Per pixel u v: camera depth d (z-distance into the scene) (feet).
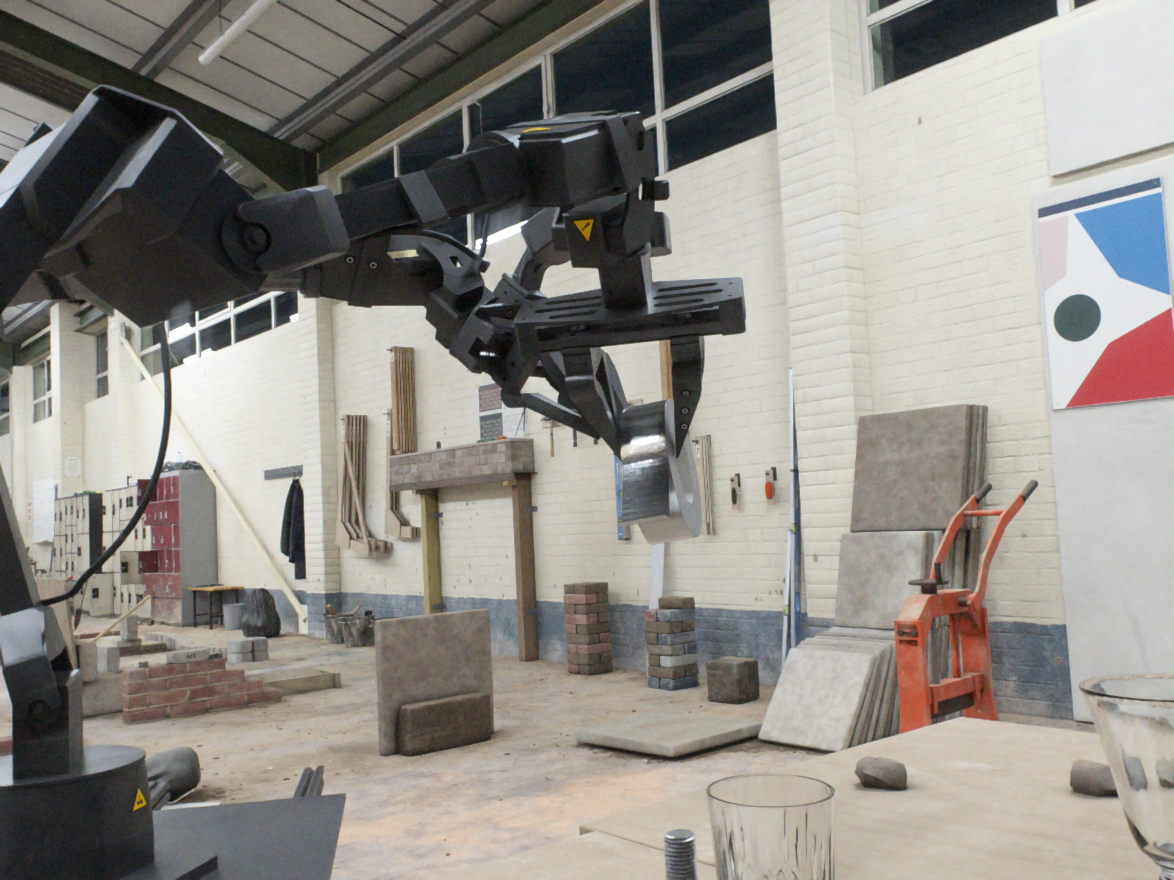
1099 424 15.574
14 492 64.531
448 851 11.027
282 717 19.550
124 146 1.325
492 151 1.825
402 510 30.855
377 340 32.058
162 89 32.203
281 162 34.440
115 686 21.054
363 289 2.763
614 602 23.786
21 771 2.322
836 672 15.177
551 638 25.503
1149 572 15.031
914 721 11.748
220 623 40.675
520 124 2.042
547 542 25.654
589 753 15.284
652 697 19.721
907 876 2.481
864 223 18.821
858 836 2.797
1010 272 16.742
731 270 21.206
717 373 21.468
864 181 18.830
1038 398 16.378
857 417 18.337
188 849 2.571
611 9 24.540
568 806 12.521
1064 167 15.989
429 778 14.252
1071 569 15.869
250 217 1.350
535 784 13.642
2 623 2.381
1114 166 15.546
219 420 41.477
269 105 33.433
